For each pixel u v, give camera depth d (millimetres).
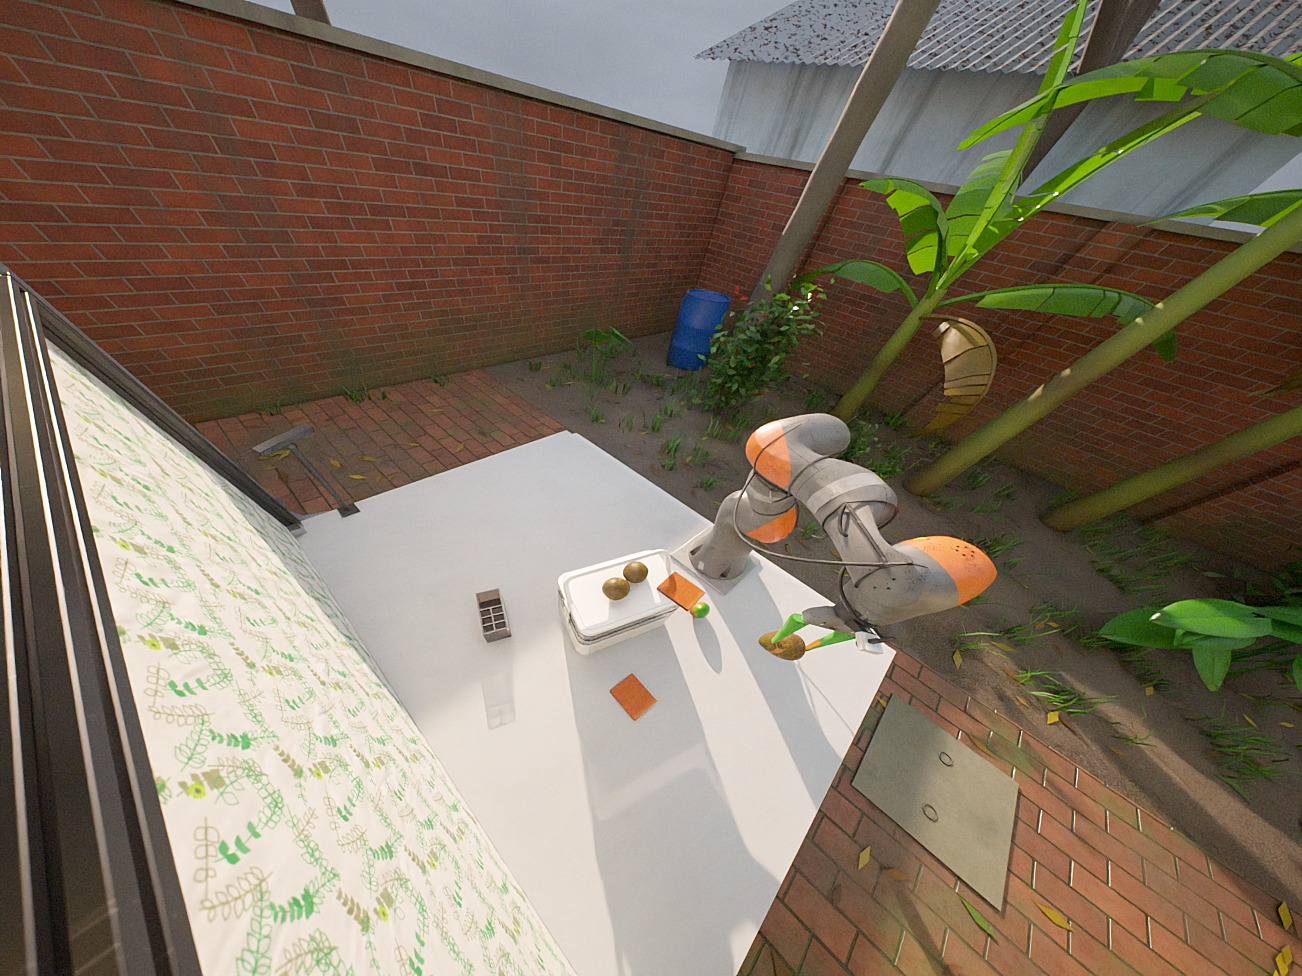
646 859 794
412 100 2137
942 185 3048
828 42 4541
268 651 544
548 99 2523
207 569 562
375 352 2972
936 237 2438
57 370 606
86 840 181
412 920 398
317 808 395
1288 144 3094
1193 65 1611
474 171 2560
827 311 4140
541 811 827
